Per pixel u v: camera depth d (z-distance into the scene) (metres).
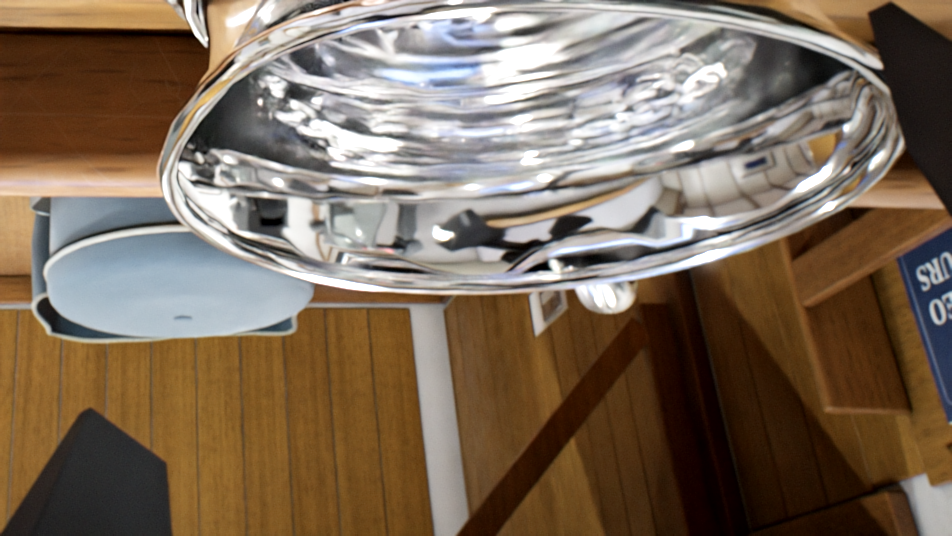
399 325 2.928
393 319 2.933
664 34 0.183
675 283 1.779
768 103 0.160
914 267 1.271
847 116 0.147
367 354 2.892
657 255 0.174
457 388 2.853
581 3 0.110
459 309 2.840
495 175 0.182
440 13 0.107
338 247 0.177
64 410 2.785
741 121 0.164
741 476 1.651
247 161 0.168
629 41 0.188
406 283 0.179
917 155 0.076
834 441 1.456
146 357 2.848
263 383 2.844
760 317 1.601
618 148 0.177
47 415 2.777
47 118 0.268
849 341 1.343
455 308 2.871
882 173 0.146
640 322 1.780
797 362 1.523
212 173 0.161
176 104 0.272
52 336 2.852
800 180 0.158
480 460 2.690
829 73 0.145
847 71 0.140
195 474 2.748
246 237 0.169
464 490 2.785
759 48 0.161
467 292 0.180
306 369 2.866
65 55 0.275
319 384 2.854
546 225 0.179
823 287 1.316
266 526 2.715
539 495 2.351
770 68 0.159
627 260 0.176
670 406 1.726
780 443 1.562
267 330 2.596
